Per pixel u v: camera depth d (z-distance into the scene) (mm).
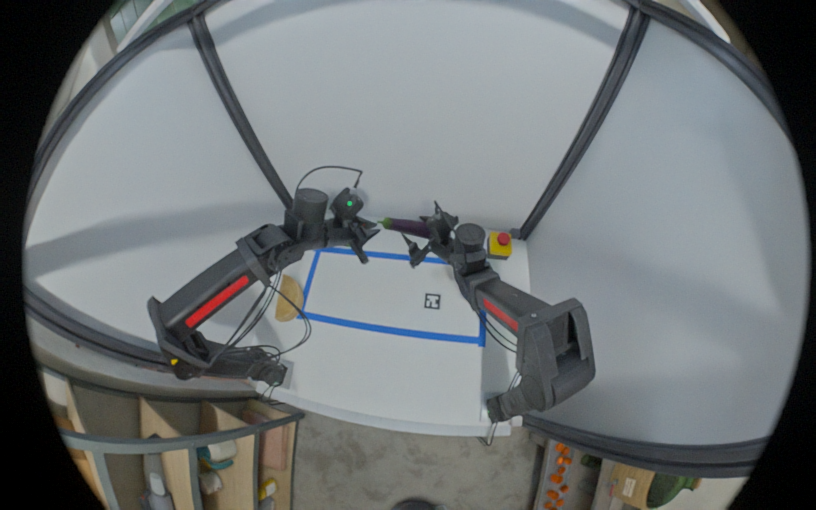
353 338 628
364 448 1173
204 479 484
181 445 333
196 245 387
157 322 185
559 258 527
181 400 626
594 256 384
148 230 250
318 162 589
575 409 345
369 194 699
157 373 606
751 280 59
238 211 520
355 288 692
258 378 444
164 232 292
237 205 512
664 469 88
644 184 245
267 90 379
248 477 621
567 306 249
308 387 564
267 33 257
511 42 272
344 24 268
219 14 179
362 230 476
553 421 405
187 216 350
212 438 481
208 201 407
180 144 286
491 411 445
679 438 101
